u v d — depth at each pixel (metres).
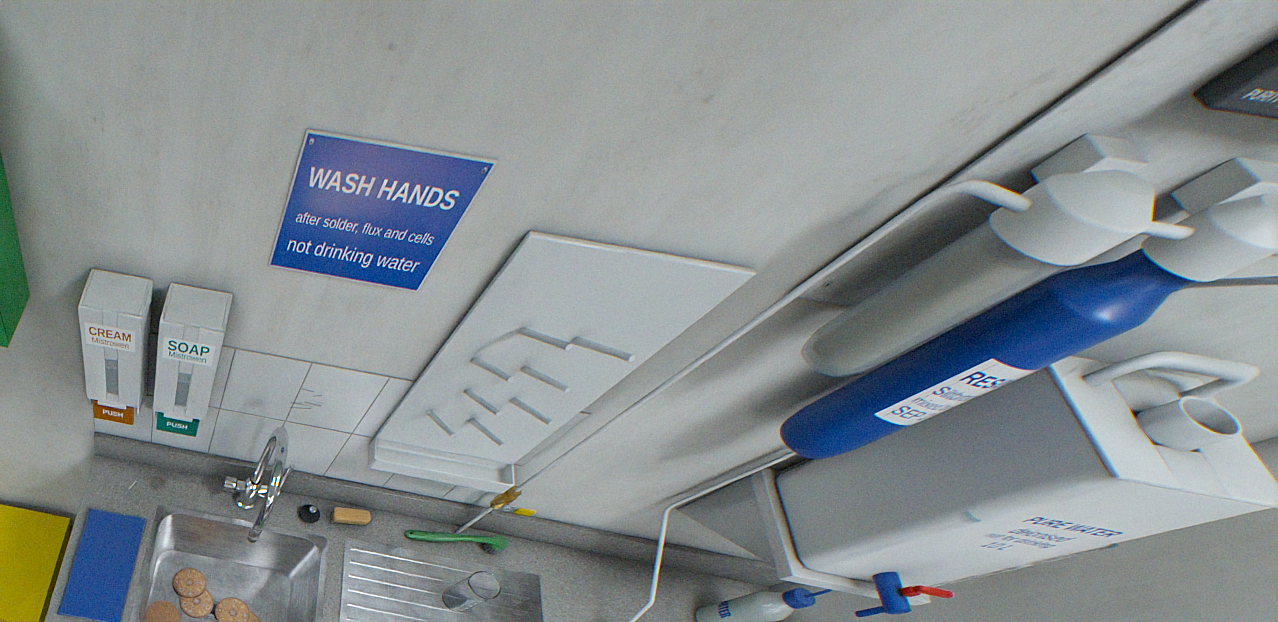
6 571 1.455
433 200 0.591
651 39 0.446
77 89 0.565
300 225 0.647
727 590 1.132
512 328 0.705
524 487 0.965
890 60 0.430
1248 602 0.638
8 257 0.724
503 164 0.549
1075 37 0.401
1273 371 0.579
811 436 0.678
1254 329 0.547
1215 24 0.377
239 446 1.087
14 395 1.088
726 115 0.480
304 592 1.183
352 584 1.102
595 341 0.698
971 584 0.860
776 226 0.550
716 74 0.457
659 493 0.961
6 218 0.693
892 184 0.500
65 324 0.879
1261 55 0.381
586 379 0.755
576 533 1.103
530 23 0.452
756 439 0.806
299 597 1.215
